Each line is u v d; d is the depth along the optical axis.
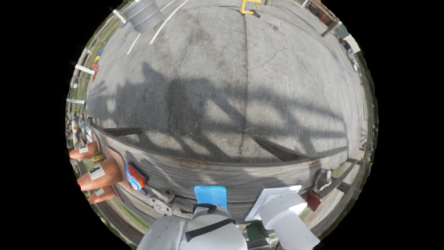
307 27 0.863
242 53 0.852
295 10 0.870
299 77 0.853
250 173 0.228
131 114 0.846
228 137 0.848
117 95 0.846
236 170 0.228
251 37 0.853
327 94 0.854
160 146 0.846
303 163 0.228
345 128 0.854
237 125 0.849
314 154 0.850
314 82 0.853
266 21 0.856
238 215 0.227
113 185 0.214
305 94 0.852
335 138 0.852
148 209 0.226
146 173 0.227
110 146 0.227
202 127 0.848
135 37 0.851
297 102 0.851
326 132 0.851
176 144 0.847
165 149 0.846
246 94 0.850
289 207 0.144
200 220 0.086
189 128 0.847
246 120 0.849
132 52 0.849
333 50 0.865
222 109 0.849
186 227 0.057
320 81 0.854
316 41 0.860
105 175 0.125
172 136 0.847
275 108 0.850
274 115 0.850
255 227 0.195
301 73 0.853
